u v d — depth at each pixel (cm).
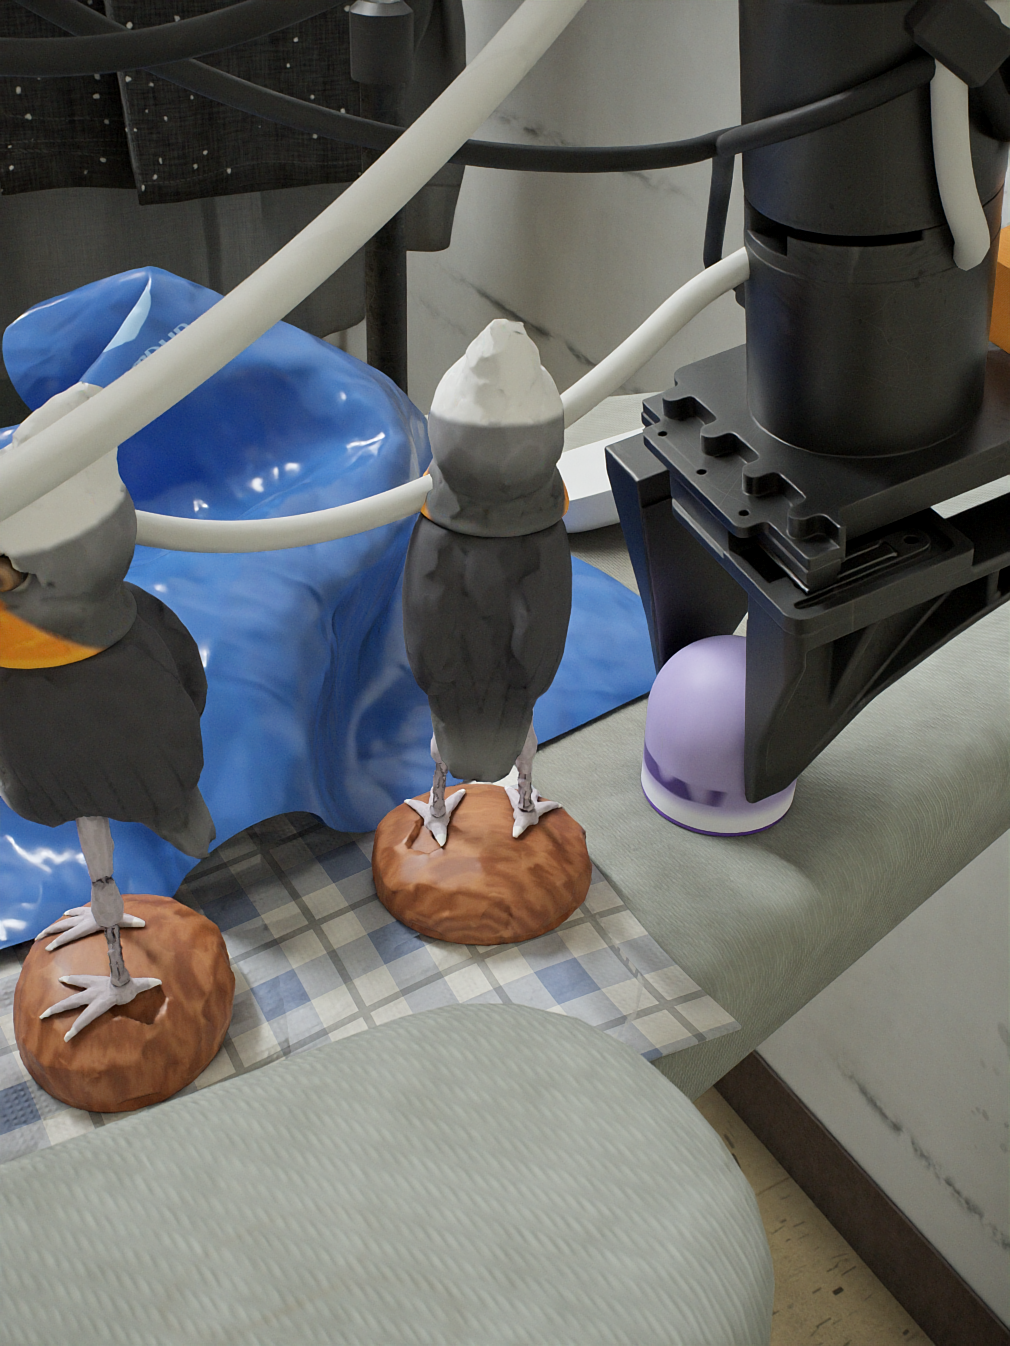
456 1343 13.8
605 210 120.8
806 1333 124.3
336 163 108.1
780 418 34.3
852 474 33.4
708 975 37.1
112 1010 32.6
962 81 27.0
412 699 44.7
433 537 31.2
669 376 119.3
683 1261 14.6
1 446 56.5
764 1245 15.4
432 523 31.6
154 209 113.7
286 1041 34.4
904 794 42.9
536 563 31.1
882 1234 126.1
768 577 34.1
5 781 29.0
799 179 29.8
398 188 19.7
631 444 39.6
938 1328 122.5
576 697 45.5
